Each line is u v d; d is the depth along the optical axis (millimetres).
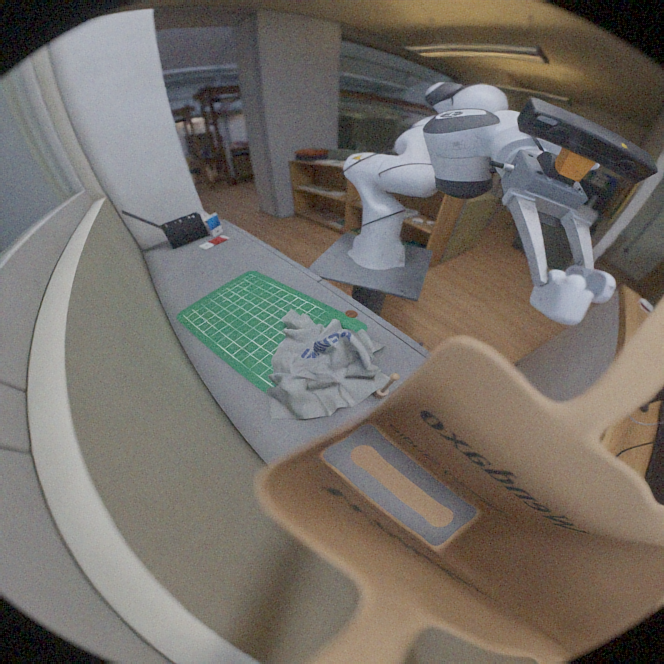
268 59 745
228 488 155
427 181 390
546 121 69
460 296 1727
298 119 1516
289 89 1143
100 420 91
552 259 2059
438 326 1528
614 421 56
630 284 2239
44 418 66
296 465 123
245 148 5816
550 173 122
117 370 147
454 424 140
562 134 73
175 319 470
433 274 1891
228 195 3447
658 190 1108
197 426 217
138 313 293
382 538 84
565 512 85
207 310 483
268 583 67
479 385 105
